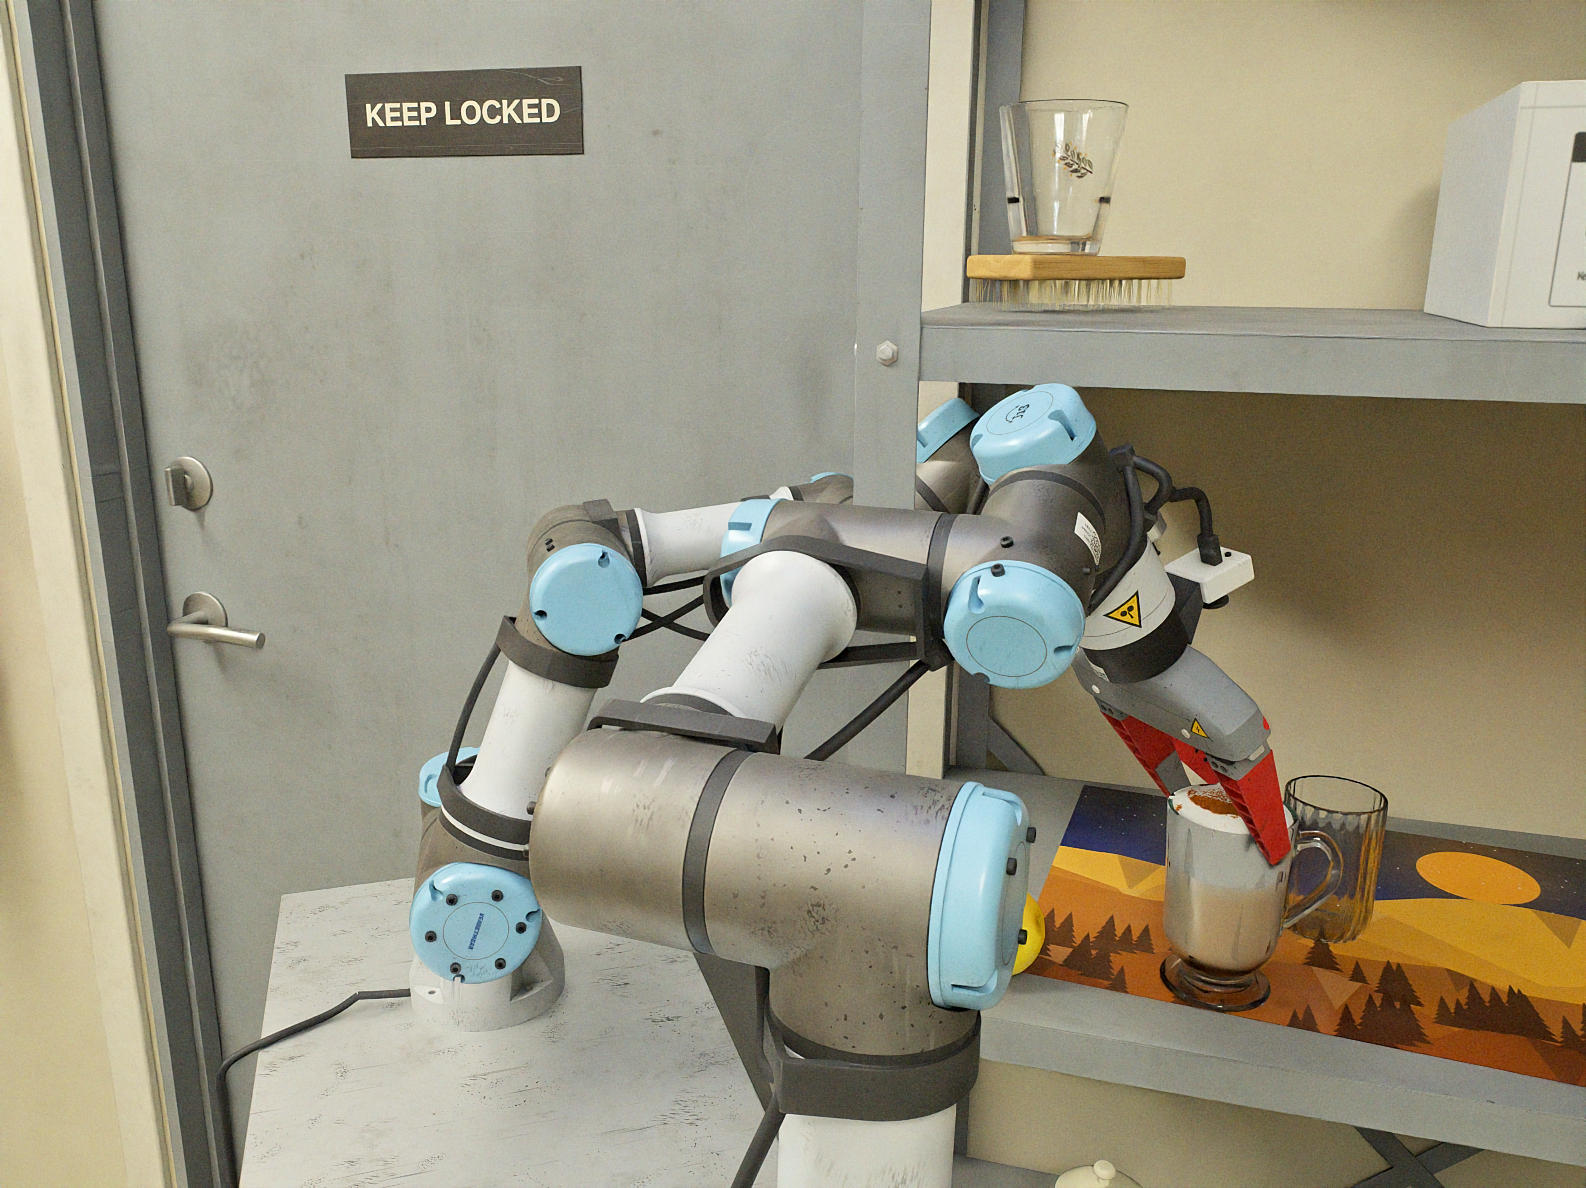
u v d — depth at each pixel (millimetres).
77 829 1513
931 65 1029
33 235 1327
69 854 1547
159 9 1313
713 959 1406
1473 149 790
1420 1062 744
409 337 1324
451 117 1249
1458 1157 1134
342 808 1503
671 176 1203
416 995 1036
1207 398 1045
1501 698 1037
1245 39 973
